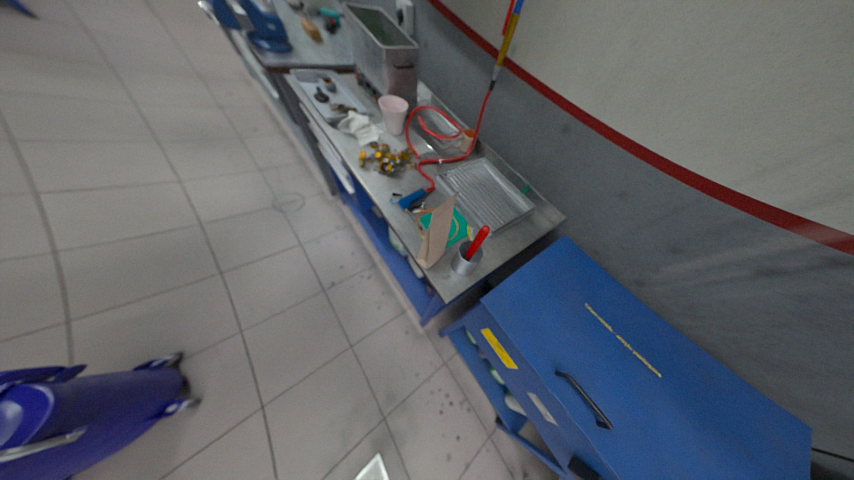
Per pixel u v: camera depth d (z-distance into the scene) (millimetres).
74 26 2143
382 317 1389
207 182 1658
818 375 605
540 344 580
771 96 470
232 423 1057
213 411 1069
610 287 727
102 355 1127
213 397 1089
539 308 635
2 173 1471
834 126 453
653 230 656
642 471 493
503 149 935
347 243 1613
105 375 914
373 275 1523
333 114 960
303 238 1568
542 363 556
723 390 620
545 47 672
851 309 530
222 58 2417
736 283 600
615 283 740
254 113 2127
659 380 597
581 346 600
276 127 2096
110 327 1177
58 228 1366
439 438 1145
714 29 482
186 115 1939
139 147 1702
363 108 993
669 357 637
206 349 1170
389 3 1132
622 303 702
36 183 1469
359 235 1668
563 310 647
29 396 785
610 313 674
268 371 1157
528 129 808
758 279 575
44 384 804
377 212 1527
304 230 1602
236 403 1088
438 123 1109
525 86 755
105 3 2372
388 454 1082
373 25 996
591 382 557
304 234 1585
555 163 783
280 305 1319
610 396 550
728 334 662
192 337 1187
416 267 1313
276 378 1148
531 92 748
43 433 764
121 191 1519
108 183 1532
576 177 748
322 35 1254
